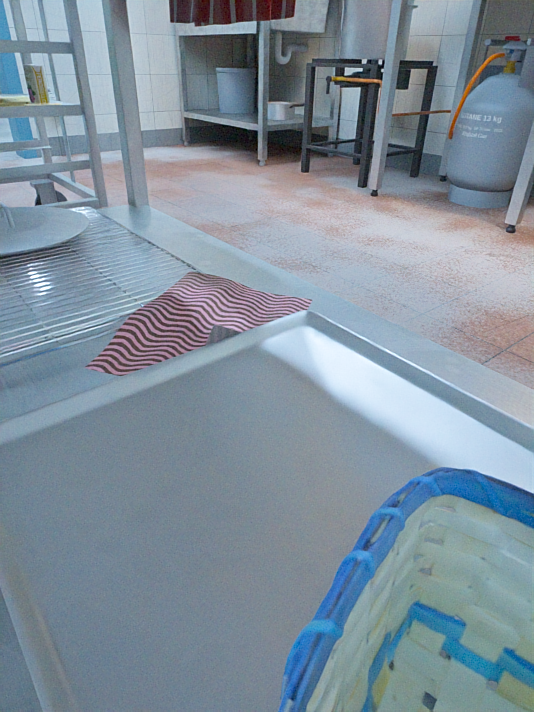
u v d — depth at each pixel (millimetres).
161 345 613
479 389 547
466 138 1820
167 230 1021
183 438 417
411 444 416
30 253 889
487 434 429
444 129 2305
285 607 290
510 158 1788
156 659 264
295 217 1751
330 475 383
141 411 447
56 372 560
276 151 2969
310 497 363
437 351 617
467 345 985
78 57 1122
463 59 2055
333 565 315
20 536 329
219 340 532
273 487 371
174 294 705
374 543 189
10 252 822
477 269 1347
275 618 285
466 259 1413
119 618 283
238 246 1472
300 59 2861
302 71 2878
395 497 211
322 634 157
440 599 257
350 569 179
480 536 238
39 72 1191
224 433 423
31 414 418
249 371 507
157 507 353
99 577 305
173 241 961
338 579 175
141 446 407
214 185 2159
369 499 363
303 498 362
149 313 647
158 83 2883
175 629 278
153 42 2769
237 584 302
